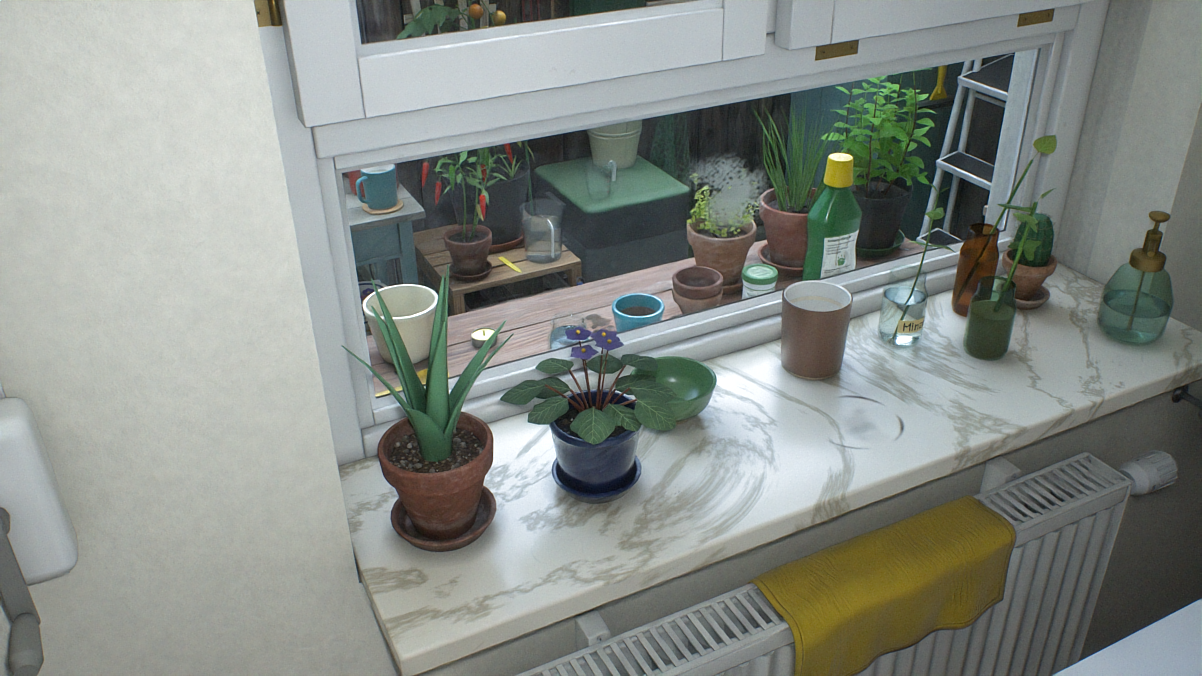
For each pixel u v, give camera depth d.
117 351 0.808
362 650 1.060
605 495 1.054
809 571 1.240
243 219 0.807
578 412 1.088
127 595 0.907
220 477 0.898
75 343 0.790
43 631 0.886
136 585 0.907
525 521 1.050
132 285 0.790
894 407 1.217
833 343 1.242
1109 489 1.380
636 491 1.089
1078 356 1.309
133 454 0.852
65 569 0.817
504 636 0.942
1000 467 1.404
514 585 0.971
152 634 0.937
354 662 1.062
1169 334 1.353
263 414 0.889
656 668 1.194
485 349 1.002
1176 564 1.841
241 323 0.844
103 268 0.775
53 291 0.766
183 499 0.891
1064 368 1.285
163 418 0.850
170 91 0.742
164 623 0.937
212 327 0.834
